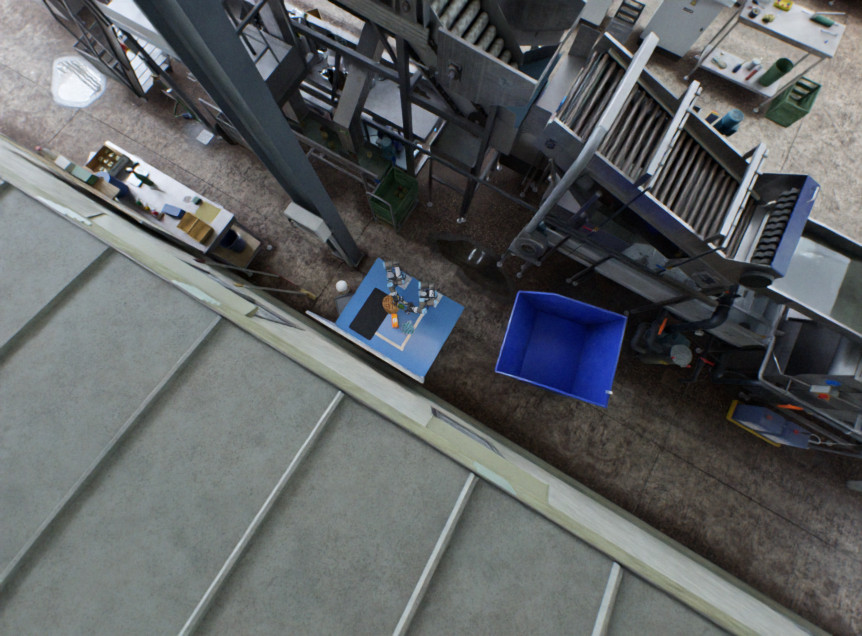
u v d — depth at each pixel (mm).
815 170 4503
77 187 3047
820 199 4421
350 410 1106
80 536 950
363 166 3595
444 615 951
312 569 961
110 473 998
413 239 4289
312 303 4123
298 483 1025
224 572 934
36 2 4978
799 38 3843
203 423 1056
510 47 2567
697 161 2668
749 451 3816
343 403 1111
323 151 3680
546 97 2494
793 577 3574
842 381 2652
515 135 2636
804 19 3895
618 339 3190
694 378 3650
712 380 3712
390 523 1011
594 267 3566
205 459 1026
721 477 3762
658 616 993
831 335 3247
